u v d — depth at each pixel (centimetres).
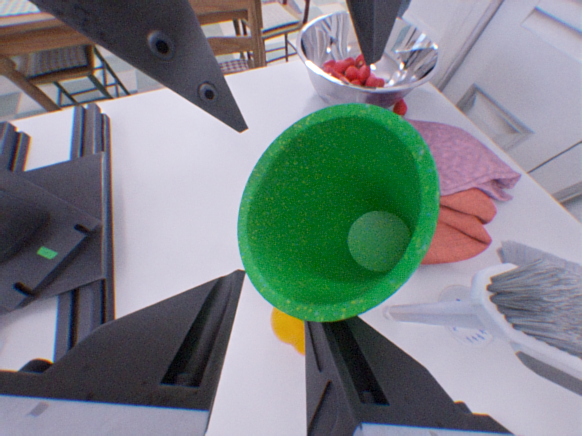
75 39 97.1
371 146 9.2
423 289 31.2
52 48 96.9
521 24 42.7
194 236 34.2
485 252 33.8
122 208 36.2
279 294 8.0
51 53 120.3
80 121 39.6
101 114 43.8
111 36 5.2
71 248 27.3
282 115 47.0
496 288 11.1
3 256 26.1
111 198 36.6
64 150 41.5
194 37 5.8
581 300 8.4
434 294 30.9
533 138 46.3
